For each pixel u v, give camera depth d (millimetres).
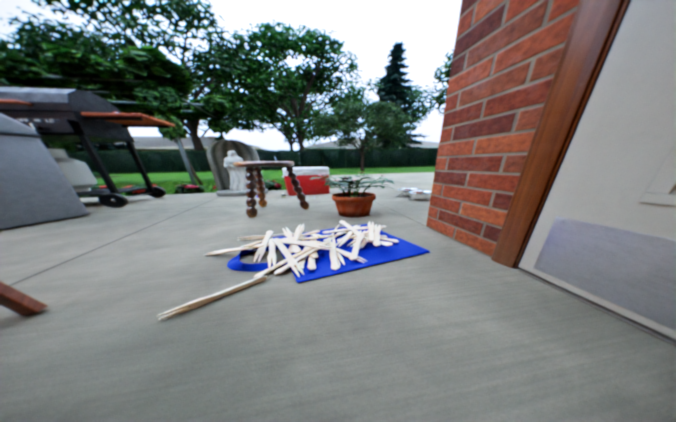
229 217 1128
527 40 443
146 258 642
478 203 625
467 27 579
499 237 556
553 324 355
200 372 284
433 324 360
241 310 404
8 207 965
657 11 288
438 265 564
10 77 2991
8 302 383
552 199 440
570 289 431
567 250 426
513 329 346
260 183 1280
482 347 314
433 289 459
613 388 255
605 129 352
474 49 568
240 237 777
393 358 299
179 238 814
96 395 258
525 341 323
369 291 456
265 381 271
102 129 1396
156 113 3229
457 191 701
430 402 244
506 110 506
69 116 1227
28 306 393
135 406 245
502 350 309
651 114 305
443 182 763
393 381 268
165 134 3349
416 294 443
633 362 287
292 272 540
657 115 300
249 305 418
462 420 226
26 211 1013
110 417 235
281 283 493
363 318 377
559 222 432
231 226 961
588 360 291
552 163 424
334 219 1048
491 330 345
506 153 521
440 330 347
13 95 1156
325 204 1437
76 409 243
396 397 250
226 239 794
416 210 1209
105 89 3546
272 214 1178
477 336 334
